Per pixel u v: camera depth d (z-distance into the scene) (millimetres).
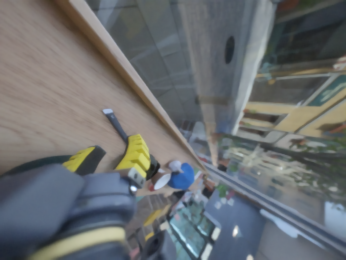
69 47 99
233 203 4158
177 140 341
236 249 3271
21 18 77
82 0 78
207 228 3784
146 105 192
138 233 2845
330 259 1564
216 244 3474
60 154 130
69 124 124
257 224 3538
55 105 109
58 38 93
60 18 89
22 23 78
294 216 1033
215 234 3274
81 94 120
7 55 79
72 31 96
